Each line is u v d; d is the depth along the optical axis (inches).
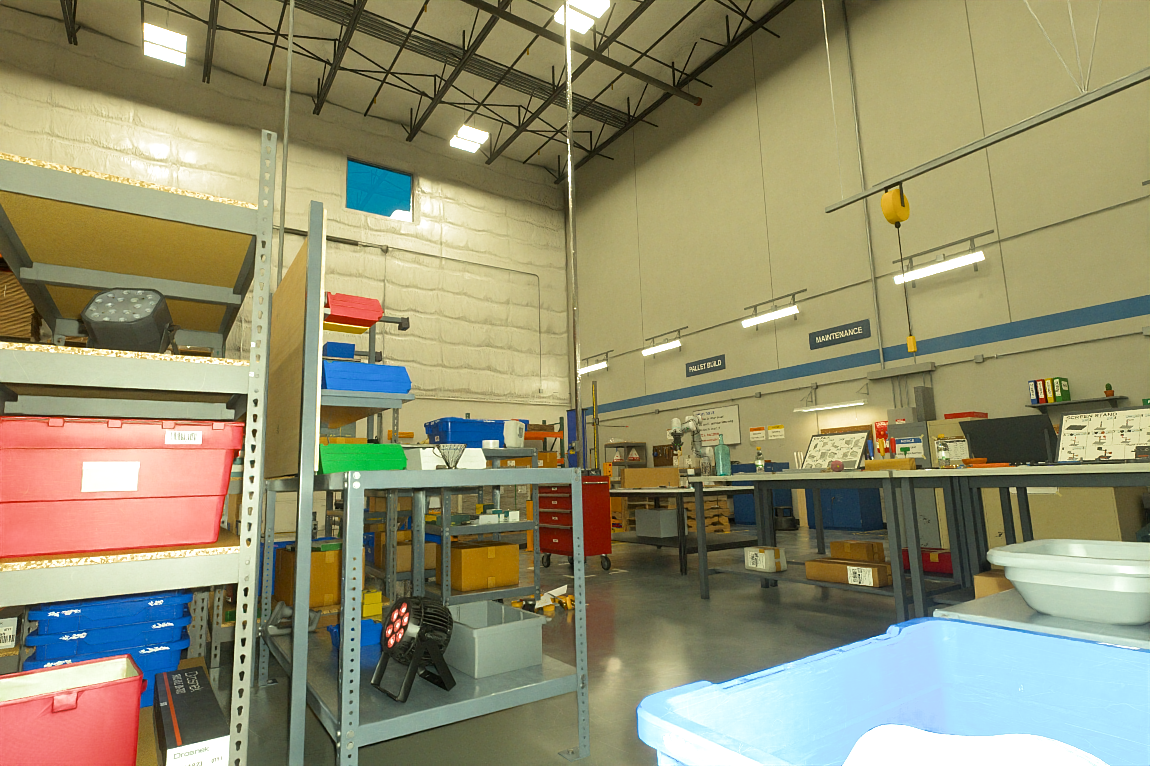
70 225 65.53
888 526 128.45
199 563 56.00
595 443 337.28
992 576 118.51
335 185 540.95
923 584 123.04
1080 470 101.02
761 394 441.75
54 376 52.16
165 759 55.08
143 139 462.44
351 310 81.60
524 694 71.94
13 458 53.26
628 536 263.47
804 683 28.41
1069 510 191.08
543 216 662.30
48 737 51.50
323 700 69.35
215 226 60.73
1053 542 45.01
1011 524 157.51
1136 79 132.90
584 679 76.35
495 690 71.00
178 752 54.95
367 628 93.11
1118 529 181.04
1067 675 30.32
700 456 270.71
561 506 231.32
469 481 71.92
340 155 547.31
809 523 379.07
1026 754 26.30
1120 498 184.57
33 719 51.05
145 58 472.07
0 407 69.78
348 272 535.80
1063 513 192.30
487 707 69.22
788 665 28.81
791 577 154.73
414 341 561.92
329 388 78.98
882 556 176.58
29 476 53.79
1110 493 183.10
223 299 86.18
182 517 60.04
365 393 79.77
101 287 78.61
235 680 56.18
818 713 28.53
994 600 43.35
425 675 76.41
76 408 75.40
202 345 110.53
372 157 566.08
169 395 77.29
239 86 507.45
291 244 513.17
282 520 480.26
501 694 70.36
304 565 72.85
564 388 645.73
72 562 51.13
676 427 251.36
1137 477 115.64
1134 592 34.46
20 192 52.65
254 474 59.44
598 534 228.82
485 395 595.71
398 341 553.03
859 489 354.65
